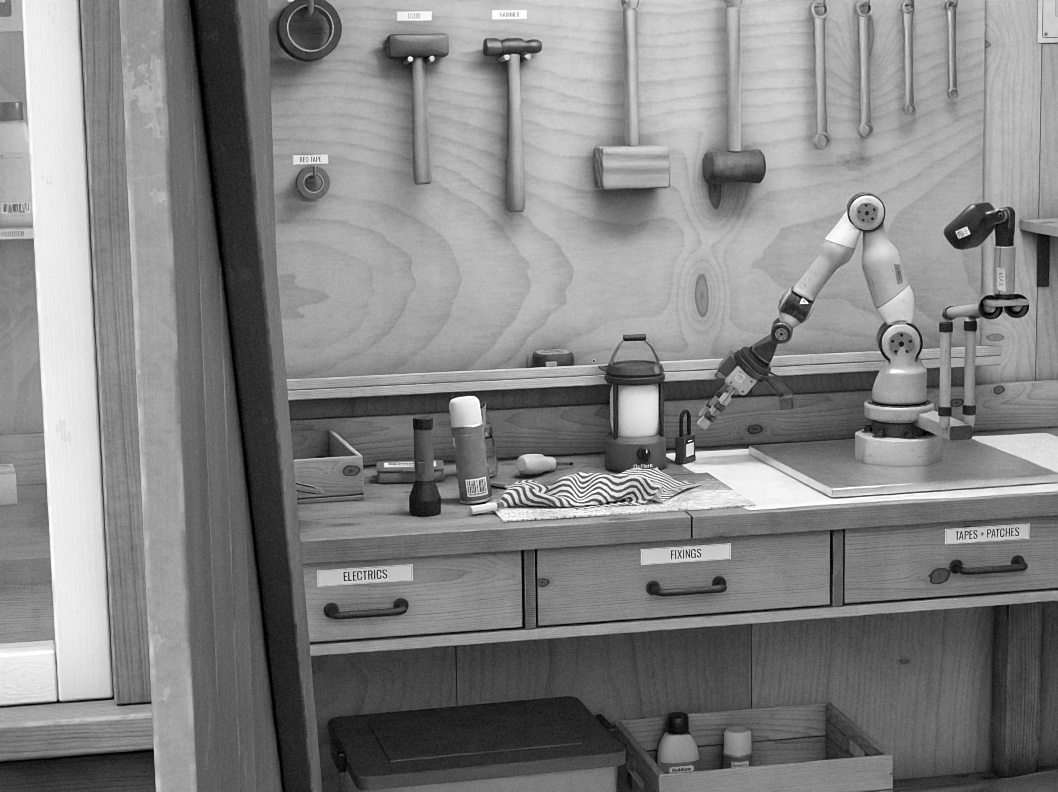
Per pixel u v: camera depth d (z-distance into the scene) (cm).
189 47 92.1
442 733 375.2
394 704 400.9
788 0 394.5
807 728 405.8
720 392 386.6
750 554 352.2
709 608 352.2
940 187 406.0
